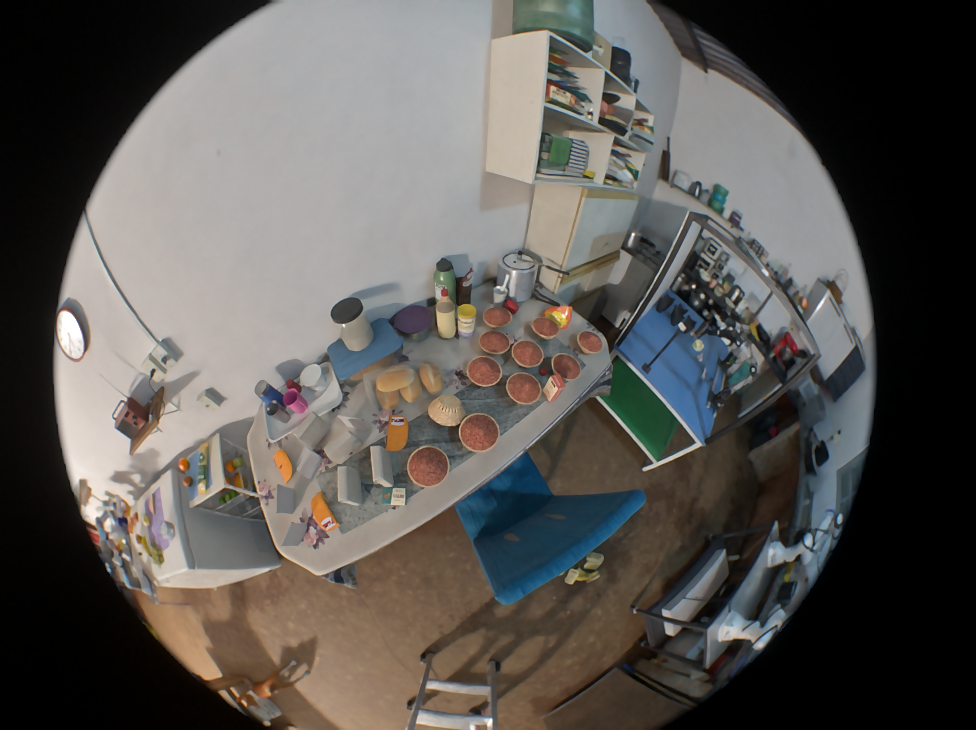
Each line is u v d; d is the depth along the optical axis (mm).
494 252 1286
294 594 869
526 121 539
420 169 705
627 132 632
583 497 742
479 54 352
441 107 524
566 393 1000
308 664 458
